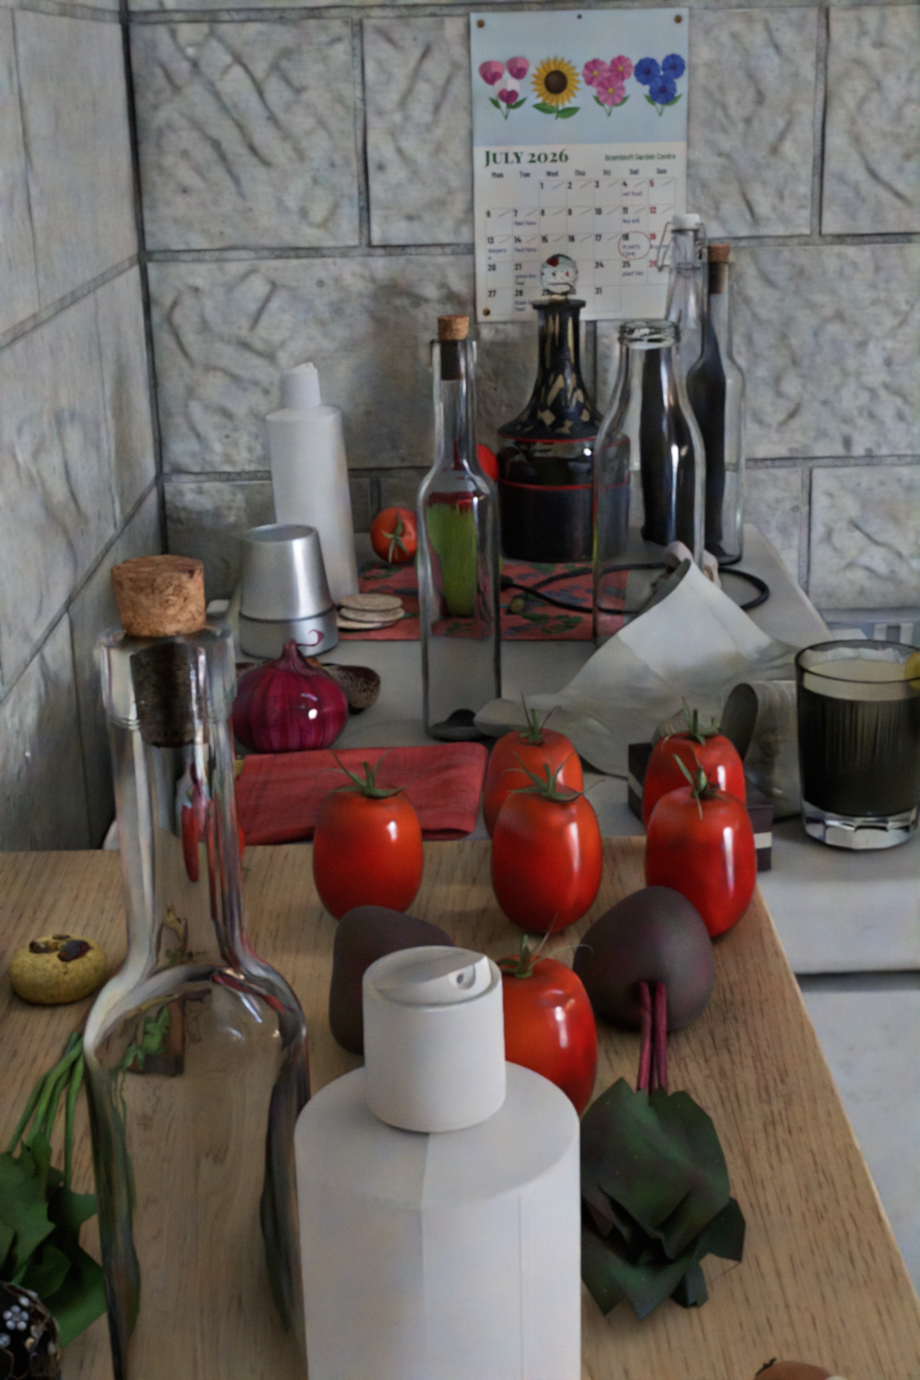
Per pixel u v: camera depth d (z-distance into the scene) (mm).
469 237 1853
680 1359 599
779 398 1908
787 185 1841
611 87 1807
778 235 1857
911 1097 1097
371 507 1942
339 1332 414
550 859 863
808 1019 810
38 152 1406
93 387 1598
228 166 1829
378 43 1794
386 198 1840
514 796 879
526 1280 406
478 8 1788
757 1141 719
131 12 1785
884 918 1060
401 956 423
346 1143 412
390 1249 398
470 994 402
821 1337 608
